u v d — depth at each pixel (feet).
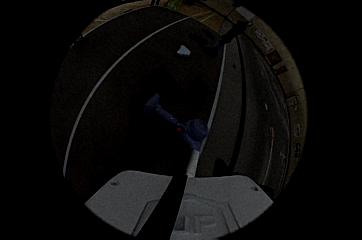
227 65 6.521
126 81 1.115
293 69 16.114
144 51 1.292
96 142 0.843
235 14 14.681
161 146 1.124
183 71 1.455
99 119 0.910
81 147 0.734
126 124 1.030
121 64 1.123
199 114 1.392
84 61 0.874
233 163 4.548
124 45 1.185
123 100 1.064
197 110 1.393
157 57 1.349
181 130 1.025
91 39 0.932
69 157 0.604
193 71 1.529
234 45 9.067
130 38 1.248
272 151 7.832
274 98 11.813
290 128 22.169
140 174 0.183
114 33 1.142
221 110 5.095
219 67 1.841
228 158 4.692
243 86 6.644
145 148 1.054
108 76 1.029
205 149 4.282
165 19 1.729
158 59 1.347
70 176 0.526
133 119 1.071
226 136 4.890
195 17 7.933
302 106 17.282
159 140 1.130
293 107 22.576
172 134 1.200
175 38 1.604
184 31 1.795
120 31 1.197
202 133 0.977
